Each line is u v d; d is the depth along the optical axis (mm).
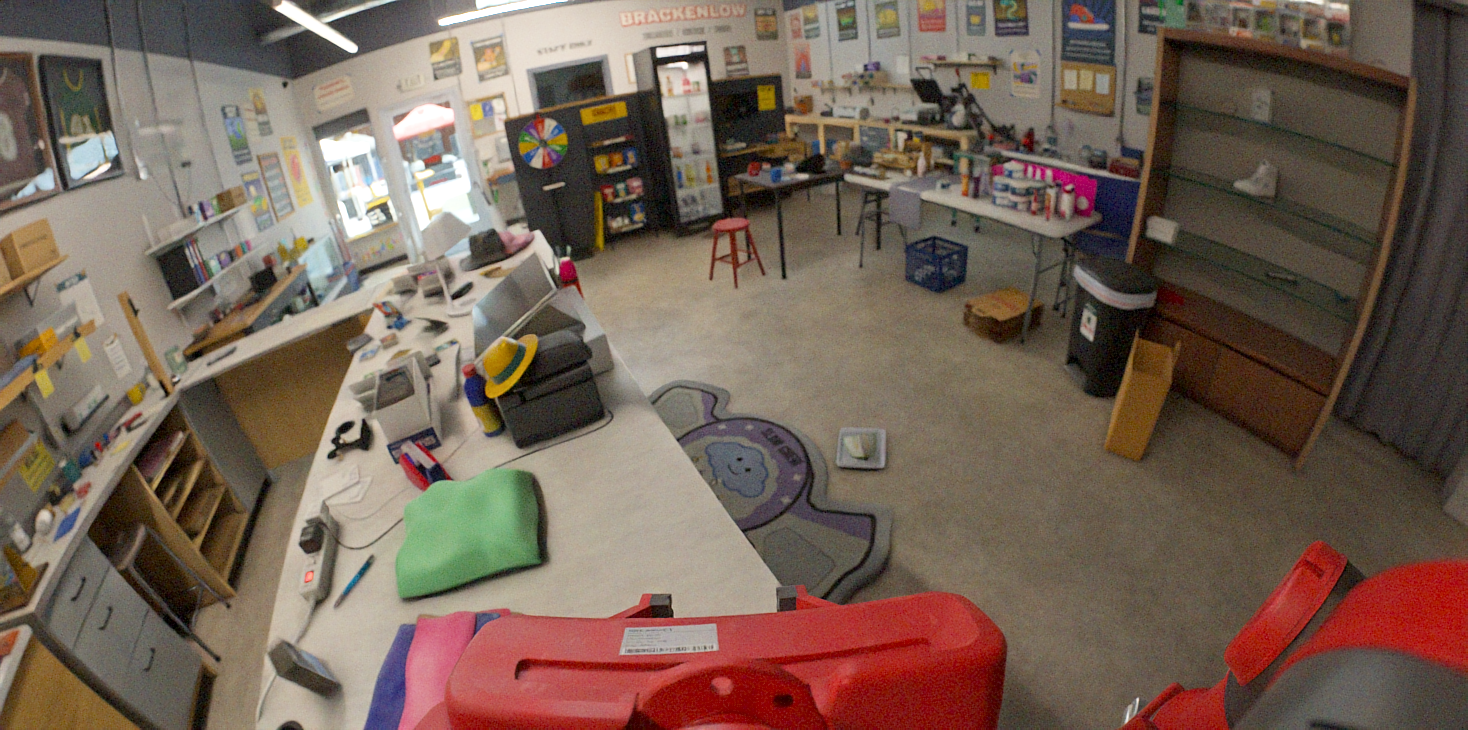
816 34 7079
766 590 665
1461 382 794
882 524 1784
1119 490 1685
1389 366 1224
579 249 5222
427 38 5332
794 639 163
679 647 161
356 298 2147
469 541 699
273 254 3429
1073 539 1552
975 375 2530
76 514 742
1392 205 860
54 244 859
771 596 656
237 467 1916
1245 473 1539
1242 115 1584
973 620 149
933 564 1603
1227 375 1771
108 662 619
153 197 1857
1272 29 1139
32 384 781
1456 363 819
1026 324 2677
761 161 5899
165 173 1993
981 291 3376
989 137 4442
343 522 823
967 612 158
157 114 1837
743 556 723
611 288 4184
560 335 1026
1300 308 1577
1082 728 976
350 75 5004
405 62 5324
